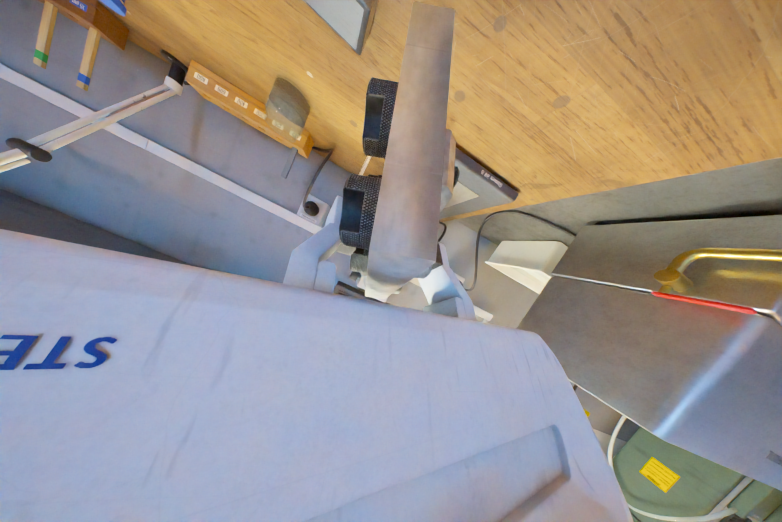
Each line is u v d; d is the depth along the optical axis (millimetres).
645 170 161
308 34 194
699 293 195
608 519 56
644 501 819
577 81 129
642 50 105
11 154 274
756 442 206
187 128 480
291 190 544
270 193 538
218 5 214
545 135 174
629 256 255
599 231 299
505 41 128
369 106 57
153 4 266
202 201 520
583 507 56
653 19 94
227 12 217
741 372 173
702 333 184
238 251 561
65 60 424
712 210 209
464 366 56
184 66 400
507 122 180
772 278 166
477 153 235
